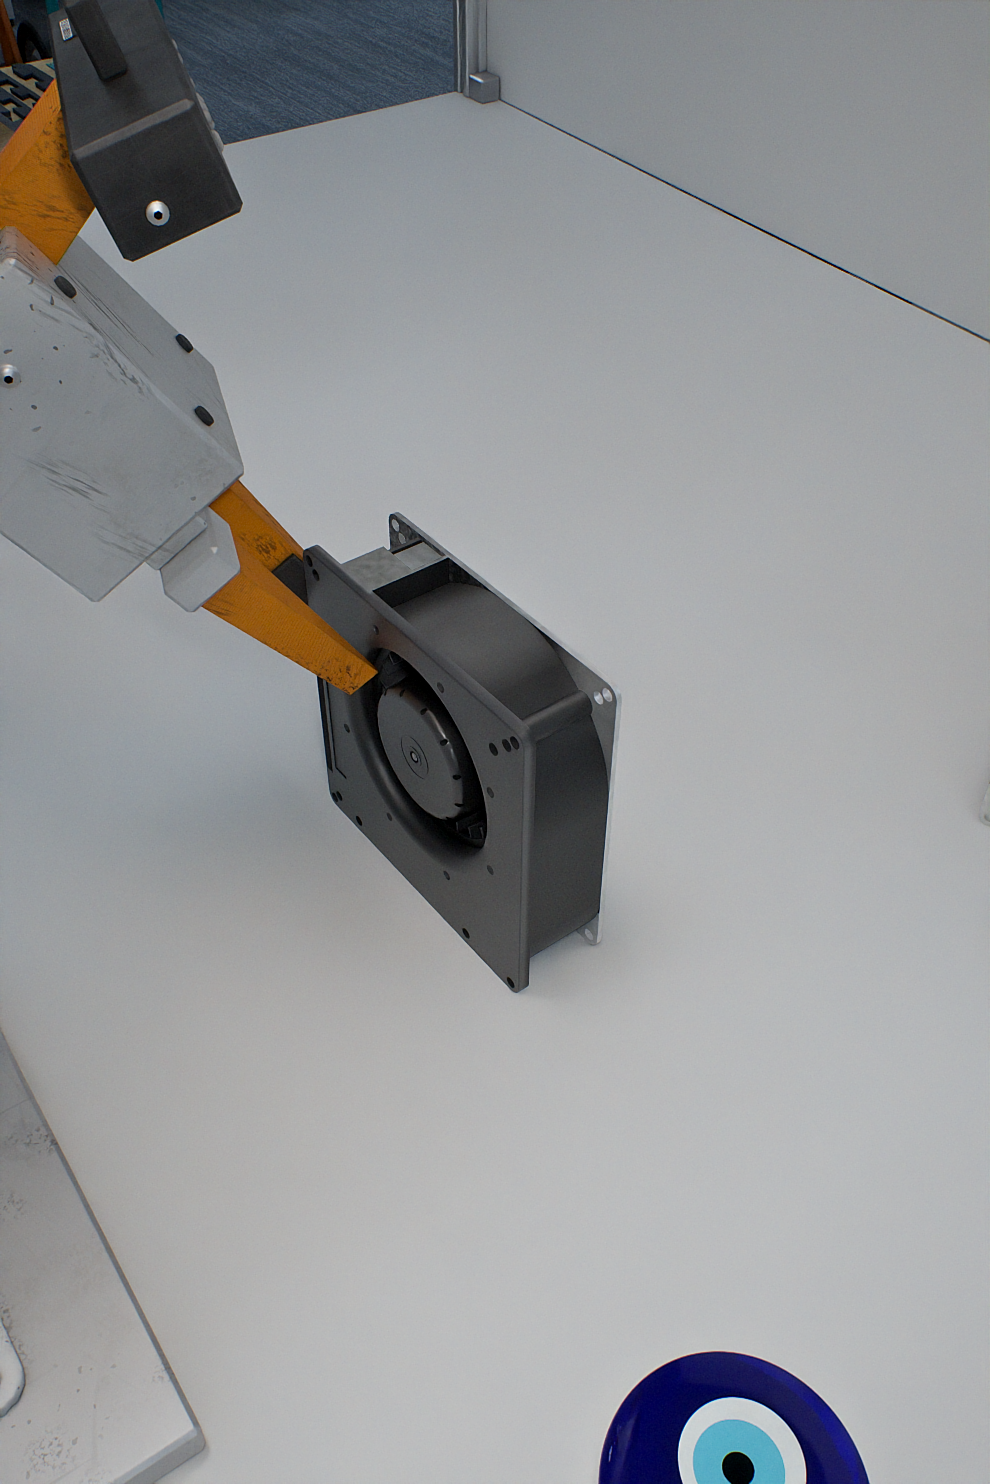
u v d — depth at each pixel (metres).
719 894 0.507
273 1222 0.414
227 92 3.440
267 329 0.836
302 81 3.499
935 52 0.777
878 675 0.598
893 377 0.790
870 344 0.819
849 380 0.788
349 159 1.035
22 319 0.344
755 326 0.837
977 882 0.511
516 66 1.093
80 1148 0.433
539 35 1.055
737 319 0.844
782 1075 0.451
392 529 0.480
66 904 0.505
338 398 0.775
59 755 0.563
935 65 0.780
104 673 0.601
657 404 0.769
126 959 0.487
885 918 0.499
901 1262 0.405
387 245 0.924
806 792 0.546
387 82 3.493
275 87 3.467
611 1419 0.373
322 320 0.845
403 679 0.459
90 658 0.608
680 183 0.988
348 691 0.460
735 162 0.935
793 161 0.893
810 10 0.837
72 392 0.358
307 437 0.745
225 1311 0.395
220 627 0.624
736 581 0.648
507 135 1.069
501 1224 0.413
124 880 0.514
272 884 0.512
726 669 0.601
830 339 0.824
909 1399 0.377
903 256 0.849
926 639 0.616
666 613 0.631
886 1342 0.388
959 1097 0.445
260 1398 0.377
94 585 0.395
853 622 0.625
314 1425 0.372
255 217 0.958
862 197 0.858
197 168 0.307
